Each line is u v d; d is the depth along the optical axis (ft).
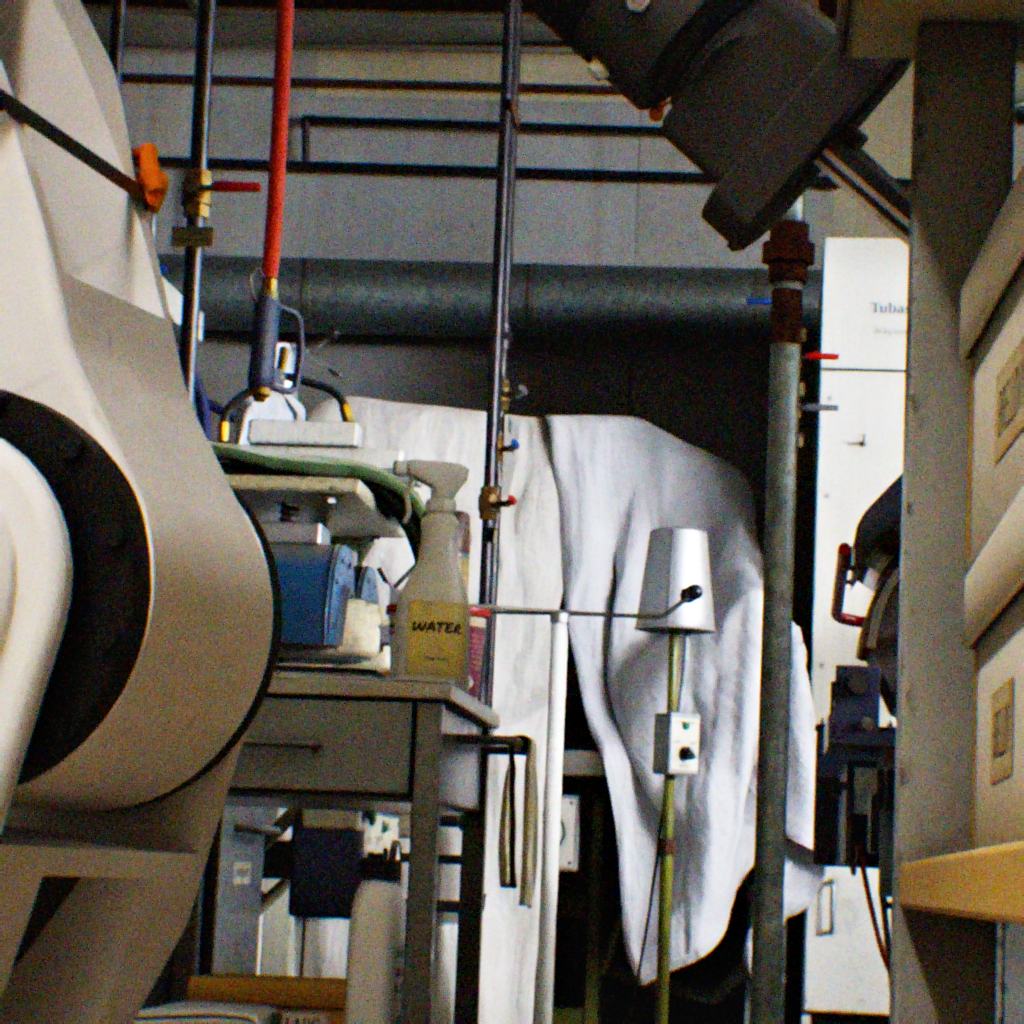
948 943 3.792
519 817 20.902
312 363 26.438
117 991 3.528
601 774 20.967
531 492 22.250
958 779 3.817
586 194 26.442
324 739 10.675
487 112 26.609
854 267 21.411
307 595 14.458
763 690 8.471
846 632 21.076
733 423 26.072
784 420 8.553
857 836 11.778
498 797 20.927
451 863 20.280
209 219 26.682
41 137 3.692
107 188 3.655
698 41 4.320
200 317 20.007
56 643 3.143
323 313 25.325
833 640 21.076
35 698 3.132
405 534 15.202
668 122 4.361
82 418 3.281
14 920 3.225
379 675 12.185
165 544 3.273
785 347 8.580
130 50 26.942
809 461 25.976
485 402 26.270
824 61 4.266
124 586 3.188
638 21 4.294
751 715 20.460
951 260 3.905
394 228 26.539
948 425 3.877
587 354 26.254
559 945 25.604
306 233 26.596
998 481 3.397
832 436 21.265
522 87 26.377
